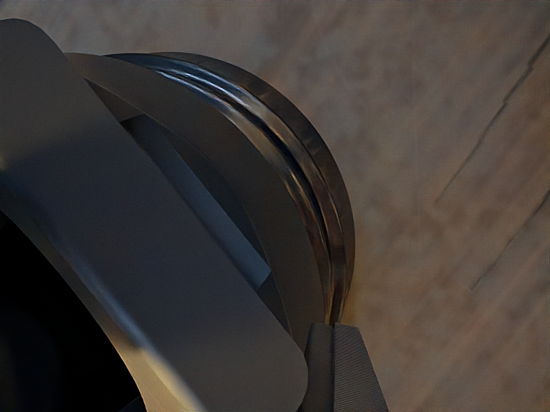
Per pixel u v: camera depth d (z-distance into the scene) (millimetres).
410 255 161
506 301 159
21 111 82
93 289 84
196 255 82
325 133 160
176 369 83
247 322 82
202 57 161
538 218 155
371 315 164
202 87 144
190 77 151
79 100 82
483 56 152
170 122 124
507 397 162
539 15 149
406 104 156
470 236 158
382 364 166
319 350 108
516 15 150
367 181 160
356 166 160
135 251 83
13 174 83
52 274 158
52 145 82
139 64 152
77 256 83
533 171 154
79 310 153
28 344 135
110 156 82
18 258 171
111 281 83
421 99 156
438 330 162
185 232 82
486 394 162
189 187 121
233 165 126
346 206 160
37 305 149
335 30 157
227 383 83
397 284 162
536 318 158
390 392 166
